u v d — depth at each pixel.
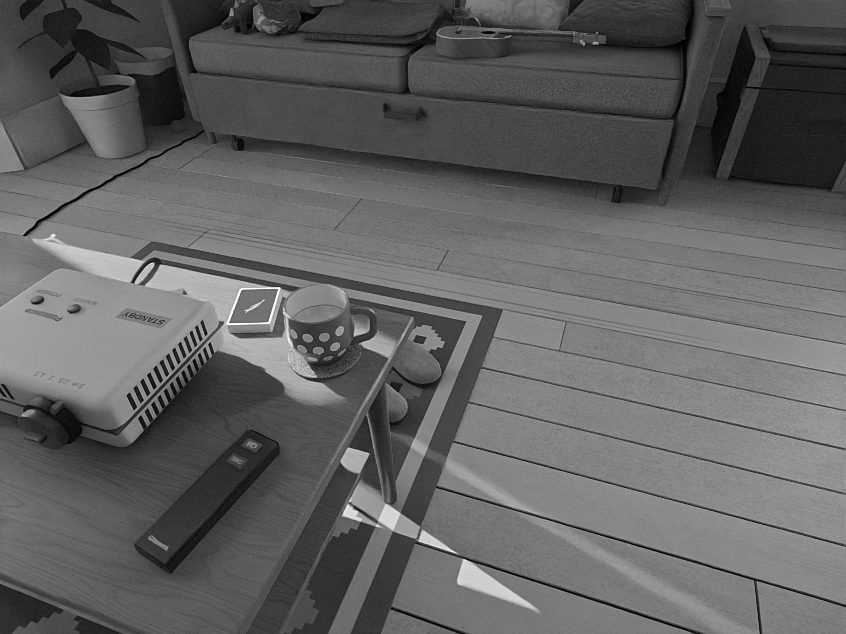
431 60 1.904
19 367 0.646
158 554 0.549
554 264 1.716
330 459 0.653
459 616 0.936
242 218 1.964
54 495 0.623
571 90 1.810
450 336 1.464
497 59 1.863
